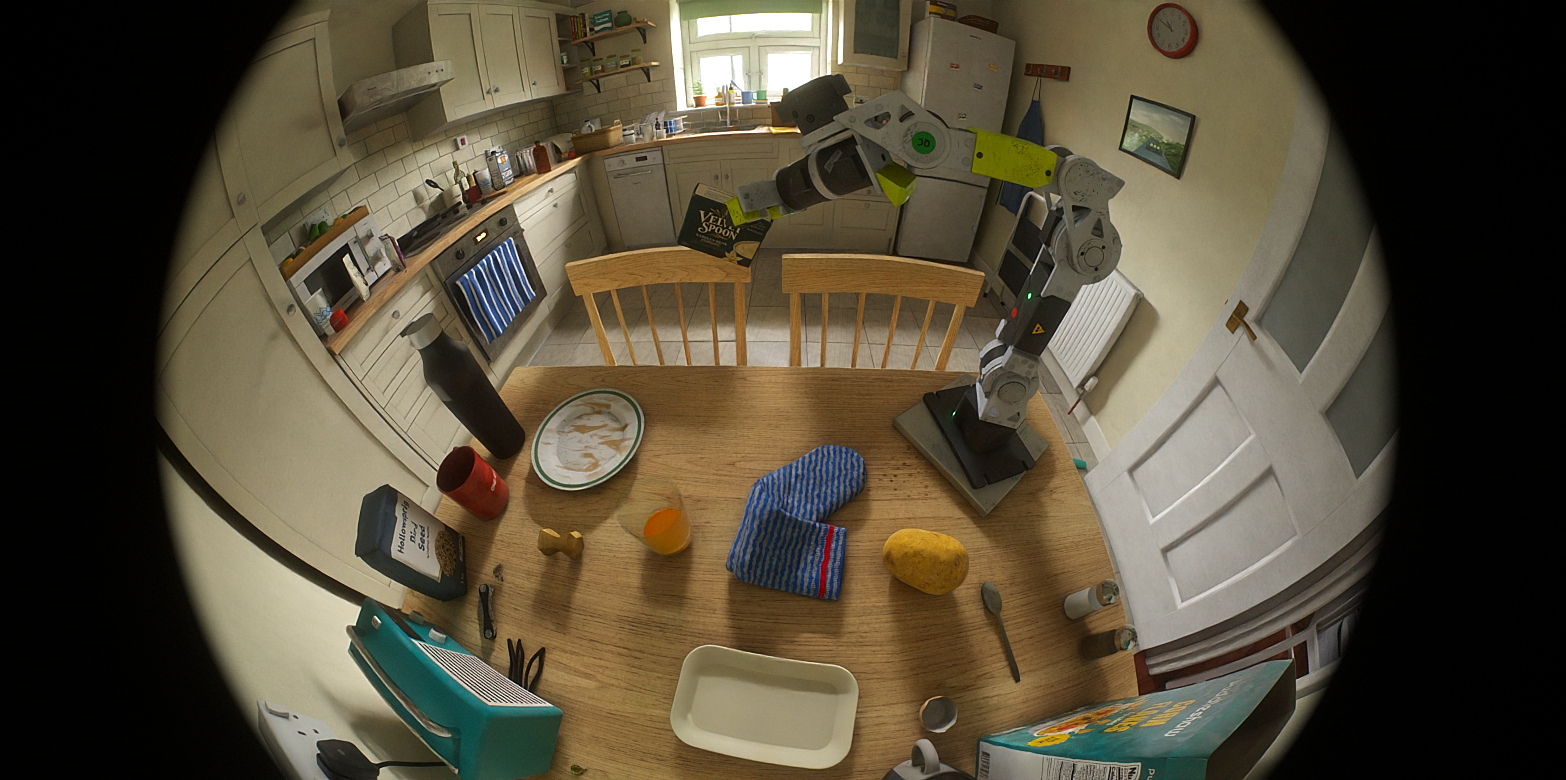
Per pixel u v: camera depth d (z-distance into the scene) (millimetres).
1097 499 1121
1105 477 1089
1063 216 249
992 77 1431
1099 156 1054
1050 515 418
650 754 240
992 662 297
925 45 1414
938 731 238
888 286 698
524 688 262
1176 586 616
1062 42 936
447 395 364
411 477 893
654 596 369
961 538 411
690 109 2193
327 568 427
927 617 346
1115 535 980
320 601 301
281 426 341
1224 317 511
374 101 451
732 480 480
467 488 360
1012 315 375
